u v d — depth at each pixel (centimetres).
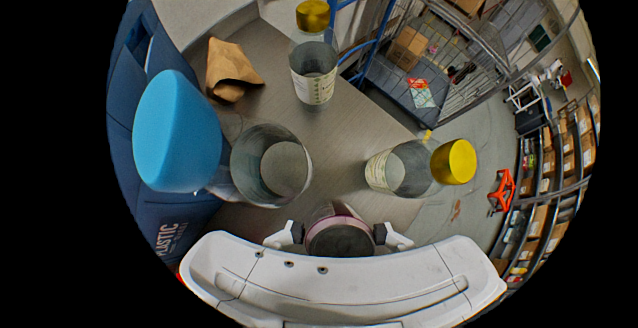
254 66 27.2
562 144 51.2
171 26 12.8
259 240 14.4
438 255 5.6
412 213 20.8
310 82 16.8
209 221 12.7
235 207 15.9
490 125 151.7
